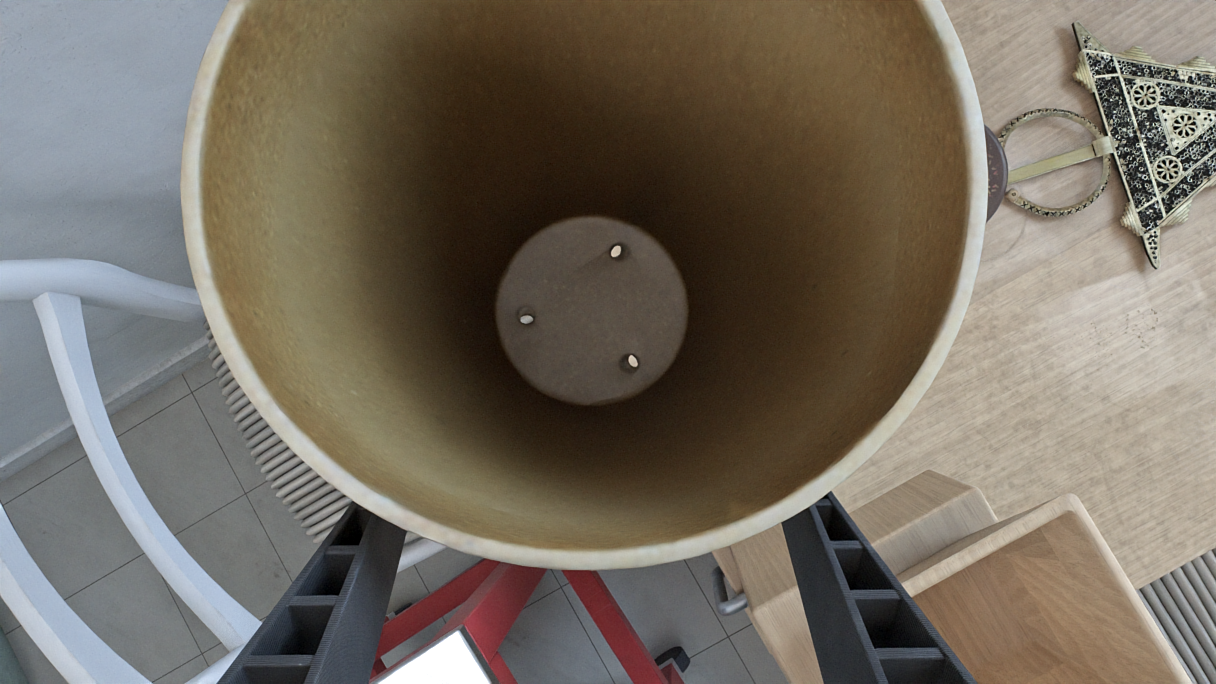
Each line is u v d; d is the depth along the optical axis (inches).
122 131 28.10
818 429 6.45
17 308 35.58
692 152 10.03
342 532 5.93
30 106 24.63
